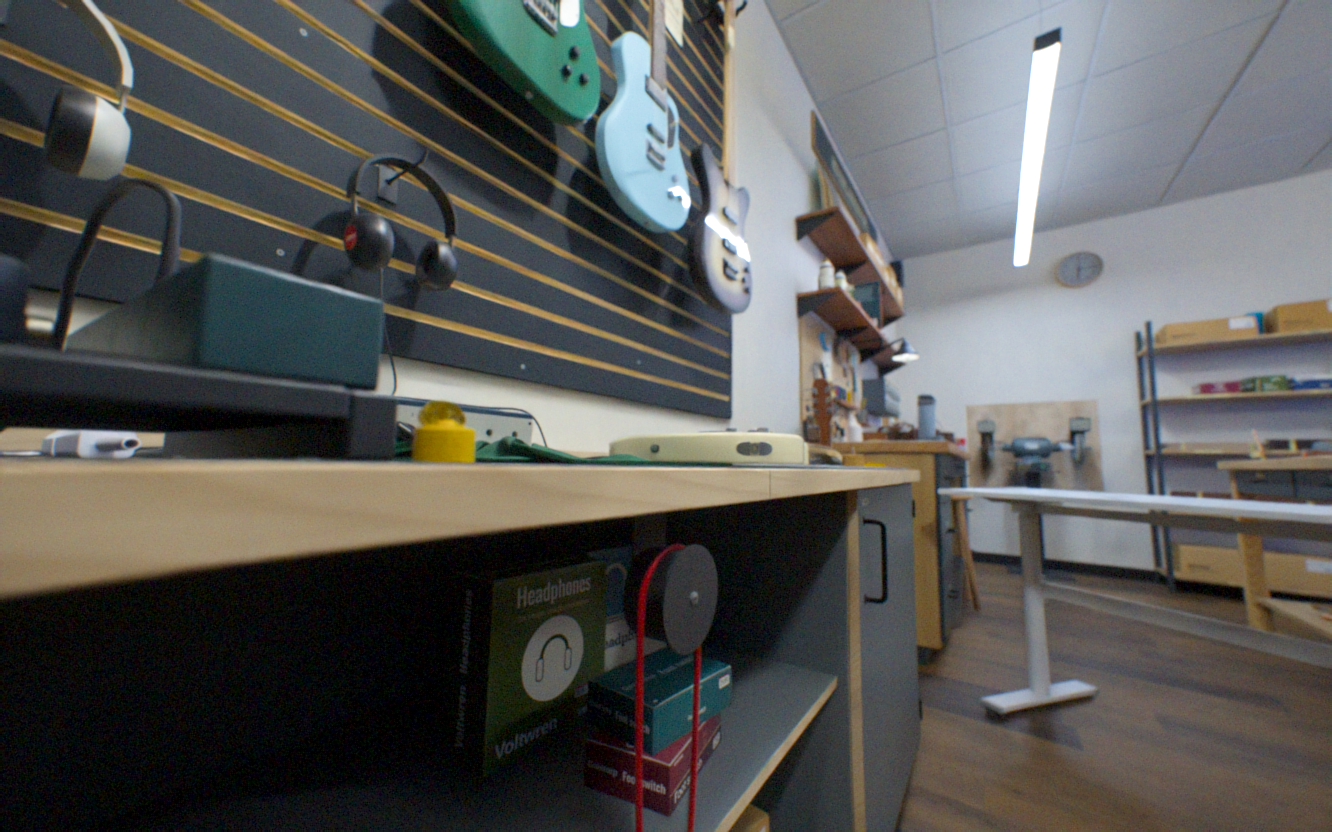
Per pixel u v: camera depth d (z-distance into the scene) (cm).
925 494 208.8
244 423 25.2
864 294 311.6
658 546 41.1
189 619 57.6
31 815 49.5
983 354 451.6
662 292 143.9
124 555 13.5
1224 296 374.5
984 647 227.5
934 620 203.0
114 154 49.6
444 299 86.8
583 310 116.1
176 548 14.3
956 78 268.7
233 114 64.3
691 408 154.9
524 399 103.1
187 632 57.5
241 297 20.2
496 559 91.4
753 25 214.3
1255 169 354.2
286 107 68.9
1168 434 382.6
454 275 78.0
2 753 48.2
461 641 62.4
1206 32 247.0
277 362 21.0
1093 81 272.8
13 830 48.7
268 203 66.6
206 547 14.7
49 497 12.6
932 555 205.4
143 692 54.9
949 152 329.9
